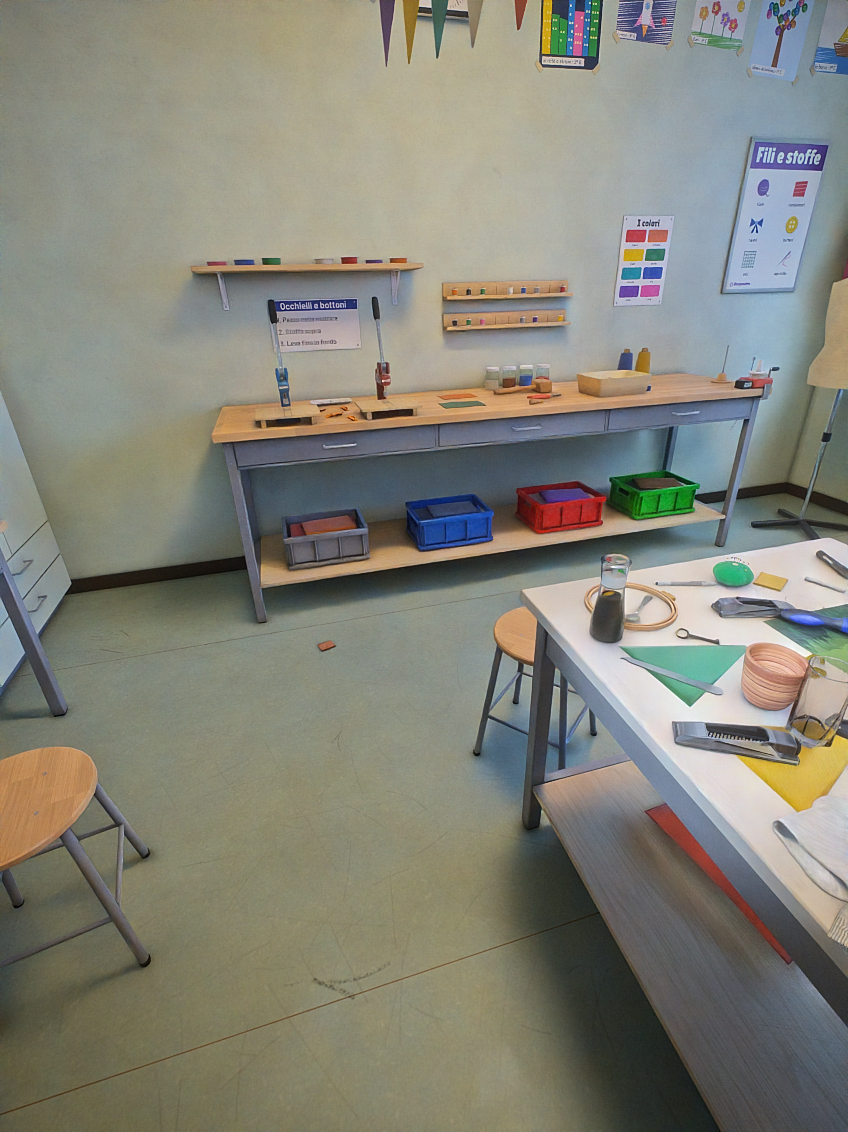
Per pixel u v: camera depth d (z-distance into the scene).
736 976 1.005
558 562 2.969
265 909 1.313
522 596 1.203
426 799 1.589
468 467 3.117
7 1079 1.036
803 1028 0.931
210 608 2.621
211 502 2.799
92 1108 0.995
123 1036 1.092
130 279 2.306
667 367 3.198
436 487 3.115
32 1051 1.074
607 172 2.649
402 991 1.150
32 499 2.418
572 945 1.222
